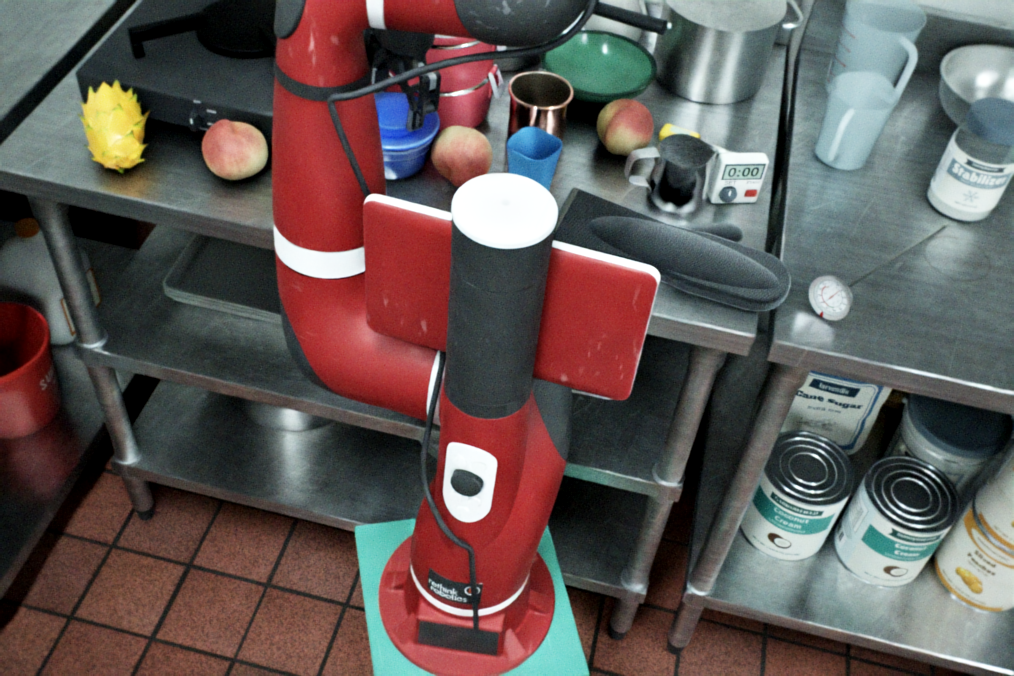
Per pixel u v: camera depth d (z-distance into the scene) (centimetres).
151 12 157.6
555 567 130.2
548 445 105.3
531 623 123.8
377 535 131.3
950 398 132.6
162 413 204.7
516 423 97.0
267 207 141.9
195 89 145.7
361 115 90.8
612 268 85.6
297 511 193.6
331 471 198.6
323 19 82.2
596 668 198.0
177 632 196.2
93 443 204.8
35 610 197.4
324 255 98.0
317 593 203.6
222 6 156.8
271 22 154.9
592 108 162.9
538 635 122.9
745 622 206.5
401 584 124.6
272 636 197.1
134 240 256.8
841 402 192.0
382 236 90.4
